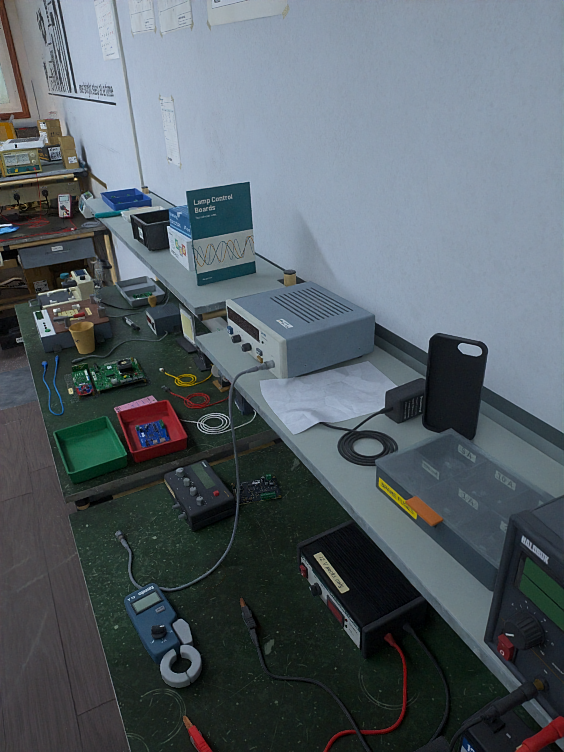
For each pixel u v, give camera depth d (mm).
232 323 1058
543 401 758
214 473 1187
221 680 835
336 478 728
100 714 1544
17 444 2694
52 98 4166
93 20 2435
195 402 1527
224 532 1100
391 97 870
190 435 1392
